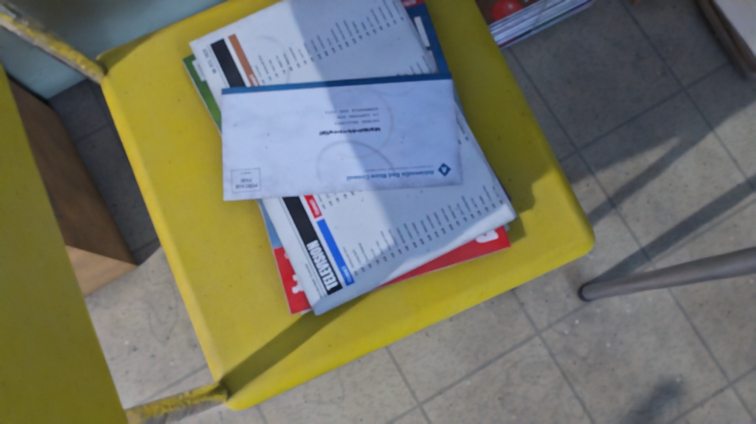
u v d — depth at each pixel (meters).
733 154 1.069
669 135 1.076
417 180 0.565
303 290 0.556
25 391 0.297
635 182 1.061
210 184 0.590
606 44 1.108
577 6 1.109
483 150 0.594
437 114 0.576
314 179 0.565
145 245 1.047
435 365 1.007
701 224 1.047
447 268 0.573
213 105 0.594
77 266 0.884
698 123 1.080
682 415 0.990
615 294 0.884
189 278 0.573
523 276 0.577
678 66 1.100
